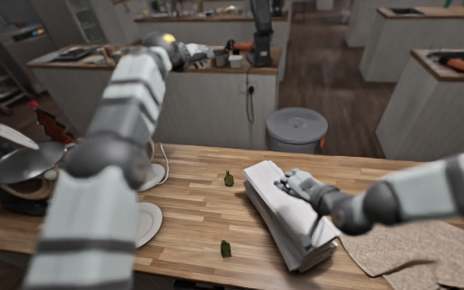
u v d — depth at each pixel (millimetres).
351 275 638
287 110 2039
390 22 3042
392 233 702
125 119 286
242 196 859
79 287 197
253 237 734
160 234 754
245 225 767
